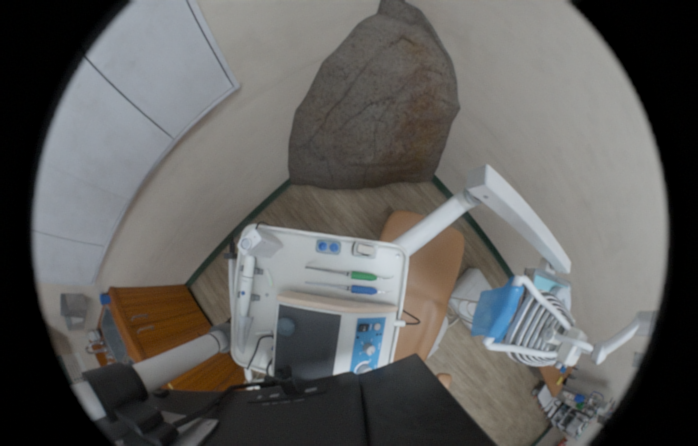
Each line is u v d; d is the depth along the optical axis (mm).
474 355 1449
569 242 751
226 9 287
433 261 1015
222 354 1224
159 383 160
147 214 676
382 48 730
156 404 143
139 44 154
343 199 1637
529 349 228
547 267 602
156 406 137
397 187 1659
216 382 946
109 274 582
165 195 715
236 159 961
